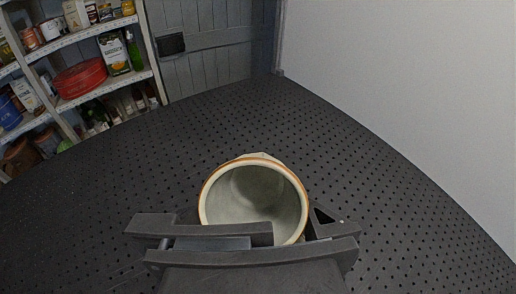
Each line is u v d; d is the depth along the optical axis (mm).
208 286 61
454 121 295
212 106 581
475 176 275
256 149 454
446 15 218
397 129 444
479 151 256
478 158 261
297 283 60
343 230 102
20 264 180
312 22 522
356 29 417
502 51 152
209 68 1142
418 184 381
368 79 461
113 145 446
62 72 672
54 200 305
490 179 240
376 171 413
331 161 433
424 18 261
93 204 317
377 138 502
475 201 282
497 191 226
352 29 427
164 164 410
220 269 69
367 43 412
